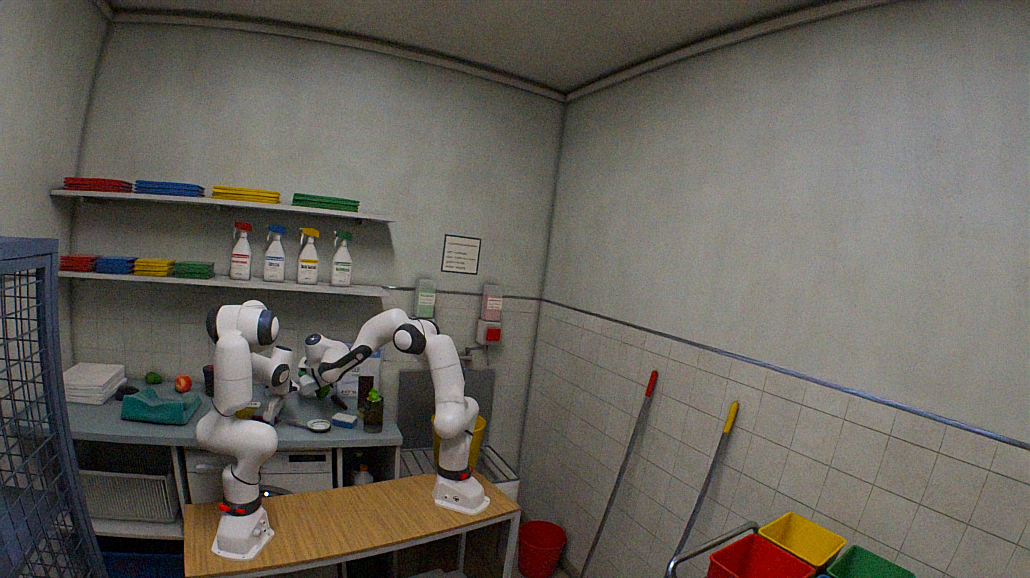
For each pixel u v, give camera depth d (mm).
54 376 637
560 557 2227
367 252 2085
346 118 1912
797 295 1210
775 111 1263
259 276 1855
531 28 1694
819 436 1100
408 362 2277
